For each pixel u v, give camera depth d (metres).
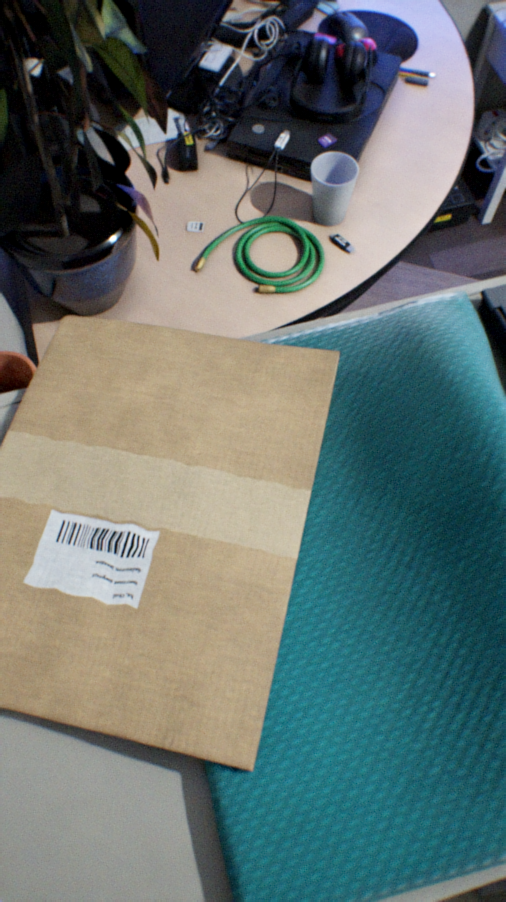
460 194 2.267
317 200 1.281
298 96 1.427
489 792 0.367
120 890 0.364
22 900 0.361
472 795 0.369
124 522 0.443
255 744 0.382
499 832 0.362
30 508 0.453
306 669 0.408
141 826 0.377
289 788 0.376
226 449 0.465
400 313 0.499
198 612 0.415
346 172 1.287
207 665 0.401
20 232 1.108
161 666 0.402
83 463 0.464
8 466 0.467
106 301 1.182
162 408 0.478
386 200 1.364
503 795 0.365
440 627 0.400
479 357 0.452
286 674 0.405
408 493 0.430
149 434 0.469
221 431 0.471
